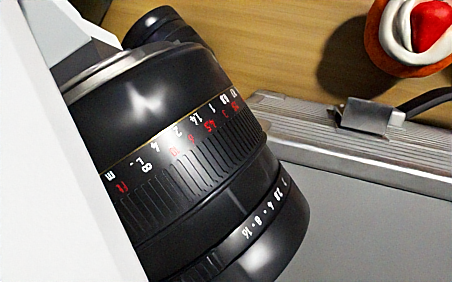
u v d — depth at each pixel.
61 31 0.071
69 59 0.077
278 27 0.299
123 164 0.064
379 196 0.144
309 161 0.146
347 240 0.153
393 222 0.145
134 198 0.065
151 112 0.066
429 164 0.154
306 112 0.236
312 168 0.148
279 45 0.303
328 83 0.301
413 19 0.213
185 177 0.067
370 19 0.239
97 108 0.063
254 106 0.216
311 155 0.145
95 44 0.076
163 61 0.070
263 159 0.084
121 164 0.064
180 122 0.068
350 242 0.153
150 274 0.070
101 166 0.064
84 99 0.063
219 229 0.071
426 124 0.291
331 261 0.158
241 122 0.080
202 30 0.316
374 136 0.181
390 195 0.143
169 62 0.070
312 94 0.307
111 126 0.063
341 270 0.158
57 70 0.078
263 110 0.207
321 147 0.145
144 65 0.068
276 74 0.310
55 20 0.069
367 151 0.154
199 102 0.072
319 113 0.242
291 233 0.079
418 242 0.145
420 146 0.187
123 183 0.065
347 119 0.187
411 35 0.219
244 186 0.075
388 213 0.145
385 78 0.289
